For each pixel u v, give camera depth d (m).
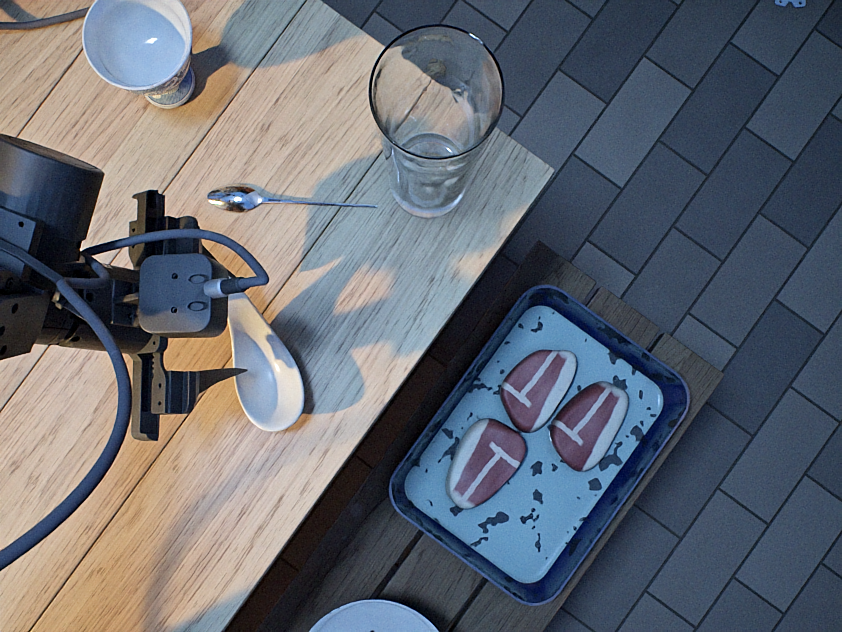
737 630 1.370
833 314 1.393
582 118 1.408
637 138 1.407
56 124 0.676
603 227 1.400
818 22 1.416
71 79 0.678
